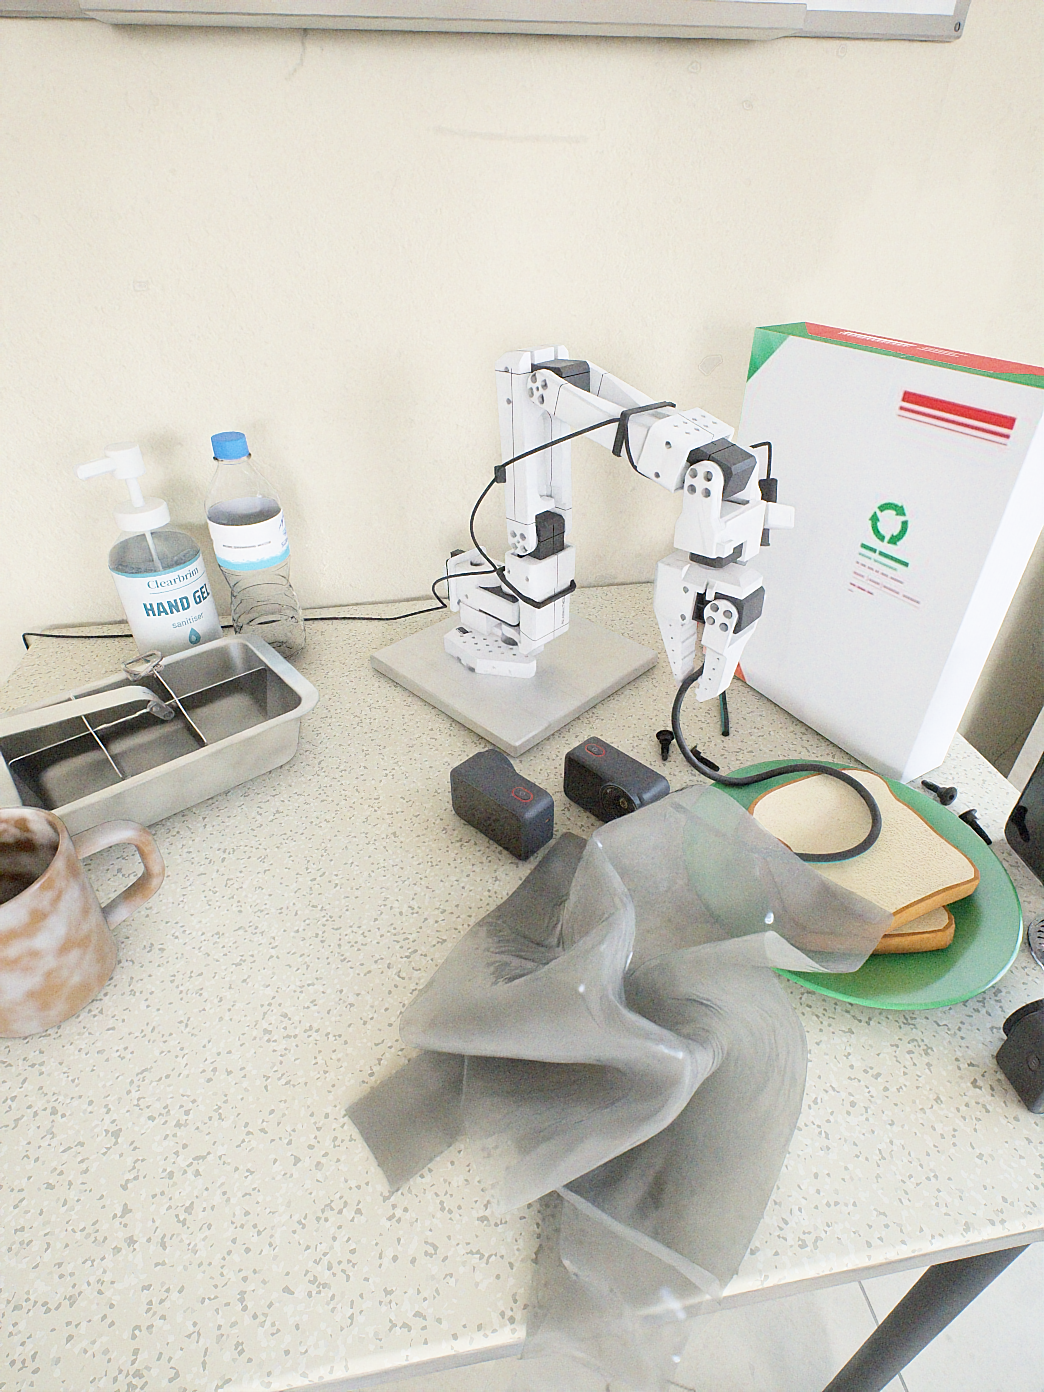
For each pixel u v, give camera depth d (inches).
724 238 25.64
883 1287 35.63
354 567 30.32
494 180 23.62
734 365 28.18
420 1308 11.77
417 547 30.27
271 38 20.86
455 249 24.52
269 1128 13.98
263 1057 15.10
